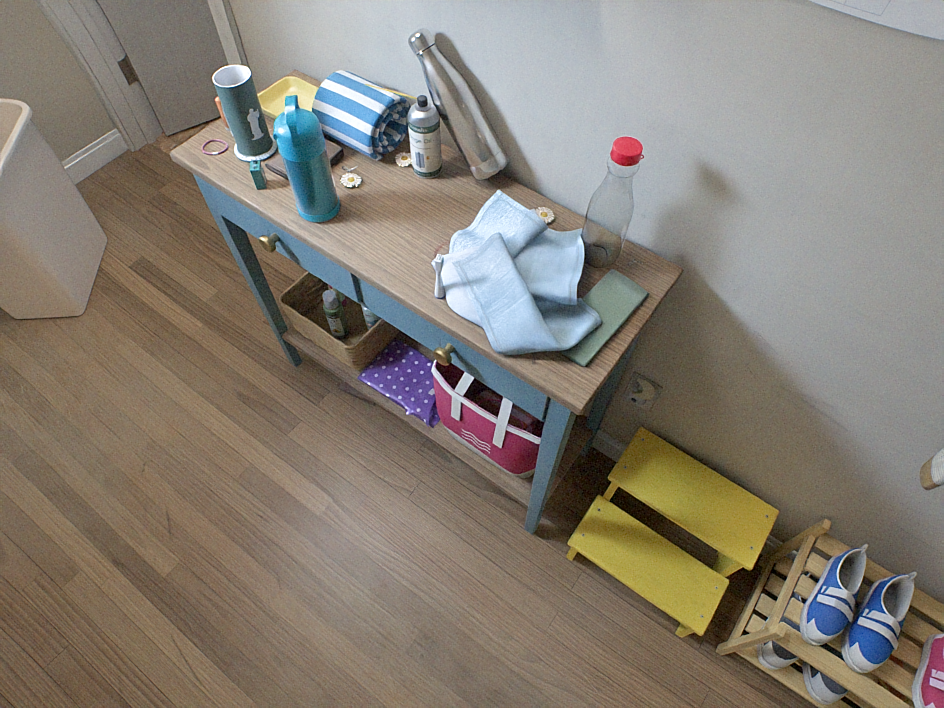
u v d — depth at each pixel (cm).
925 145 66.3
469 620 142.2
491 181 108.6
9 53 181.4
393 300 99.9
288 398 171.2
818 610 113.5
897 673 112.7
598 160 96.7
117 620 138.6
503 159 104.1
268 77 136.1
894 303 82.5
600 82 86.4
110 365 174.8
